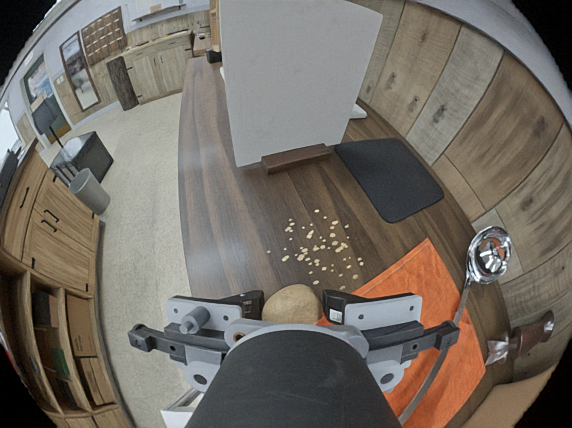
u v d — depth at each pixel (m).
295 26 0.111
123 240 1.035
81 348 0.439
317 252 0.194
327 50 0.141
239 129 0.188
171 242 1.079
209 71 0.456
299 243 0.197
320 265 0.187
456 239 0.218
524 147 0.106
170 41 1.454
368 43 0.141
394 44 0.251
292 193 0.230
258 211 0.213
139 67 1.523
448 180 0.271
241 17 0.092
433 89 0.232
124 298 0.845
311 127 0.228
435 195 0.253
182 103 0.339
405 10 0.173
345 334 0.057
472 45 0.109
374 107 0.389
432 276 0.185
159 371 0.671
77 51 0.793
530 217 0.117
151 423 0.449
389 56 0.280
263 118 0.189
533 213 0.110
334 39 0.131
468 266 0.193
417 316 0.074
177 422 0.288
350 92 0.198
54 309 0.374
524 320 0.102
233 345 0.055
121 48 1.342
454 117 0.215
